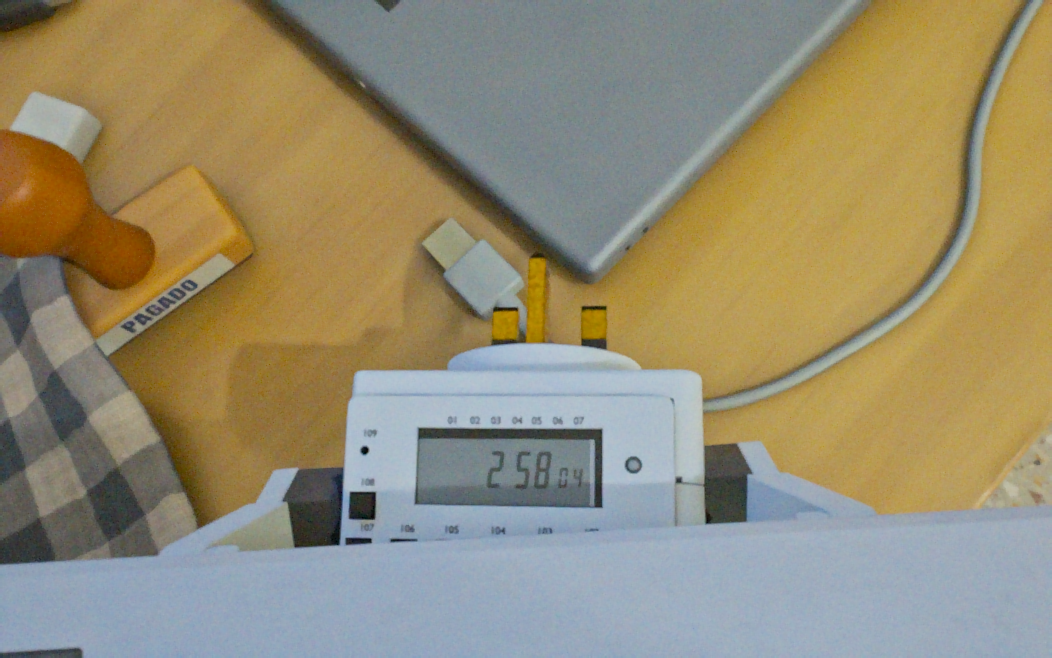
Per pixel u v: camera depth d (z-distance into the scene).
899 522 0.135
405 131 0.276
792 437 0.235
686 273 0.251
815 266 0.246
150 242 0.253
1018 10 0.258
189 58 0.295
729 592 0.121
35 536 0.255
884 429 0.232
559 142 0.250
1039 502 0.903
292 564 0.134
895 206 0.248
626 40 0.256
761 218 0.252
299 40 0.291
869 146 0.253
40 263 0.250
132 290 0.252
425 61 0.264
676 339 0.246
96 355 0.247
